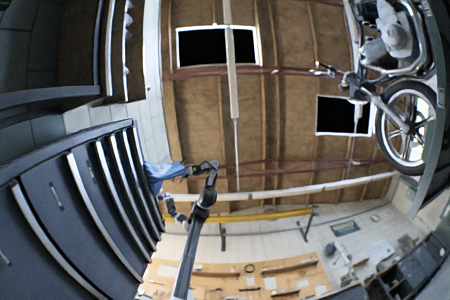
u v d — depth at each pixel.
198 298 1.954
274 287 2.072
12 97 0.102
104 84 0.465
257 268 2.533
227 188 3.986
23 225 0.106
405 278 0.824
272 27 2.789
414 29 0.231
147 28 1.319
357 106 2.245
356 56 1.909
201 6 2.535
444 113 0.173
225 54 3.109
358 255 2.190
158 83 1.804
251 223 3.859
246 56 3.192
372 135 3.174
